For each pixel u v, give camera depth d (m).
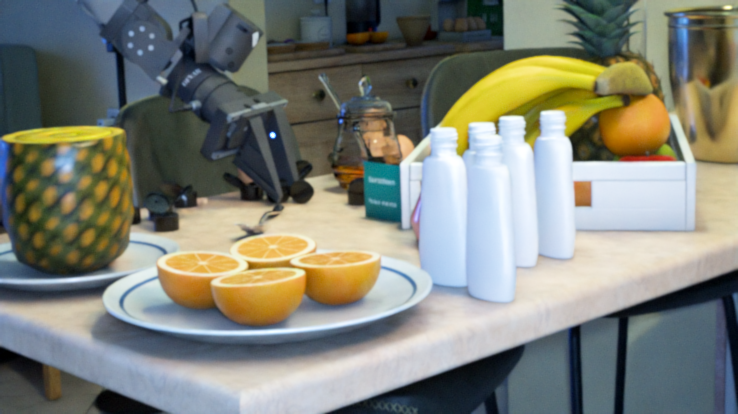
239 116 1.494
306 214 1.461
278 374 0.899
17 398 3.630
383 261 1.130
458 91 2.229
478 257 1.070
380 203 1.414
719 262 1.257
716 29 1.659
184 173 1.715
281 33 4.195
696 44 1.682
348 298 1.026
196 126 1.765
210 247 1.307
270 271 1.015
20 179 1.137
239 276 1.004
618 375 2.441
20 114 4.015
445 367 0.997
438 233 1.117
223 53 1.535
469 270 1.085
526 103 1.421
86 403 3.570
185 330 0.929
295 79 3.737
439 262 1.122
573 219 1.202
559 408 2.798
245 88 1.869
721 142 1.700
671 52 1.736
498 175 1.047
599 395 2.712
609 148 1.381
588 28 1.471
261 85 3.524
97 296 1.127
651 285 1.180
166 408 0.925
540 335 1.075
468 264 1.086
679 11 1.802
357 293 1.025
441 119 2.190
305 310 1.032
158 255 1.229
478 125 1.133
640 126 1.347
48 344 1.037
